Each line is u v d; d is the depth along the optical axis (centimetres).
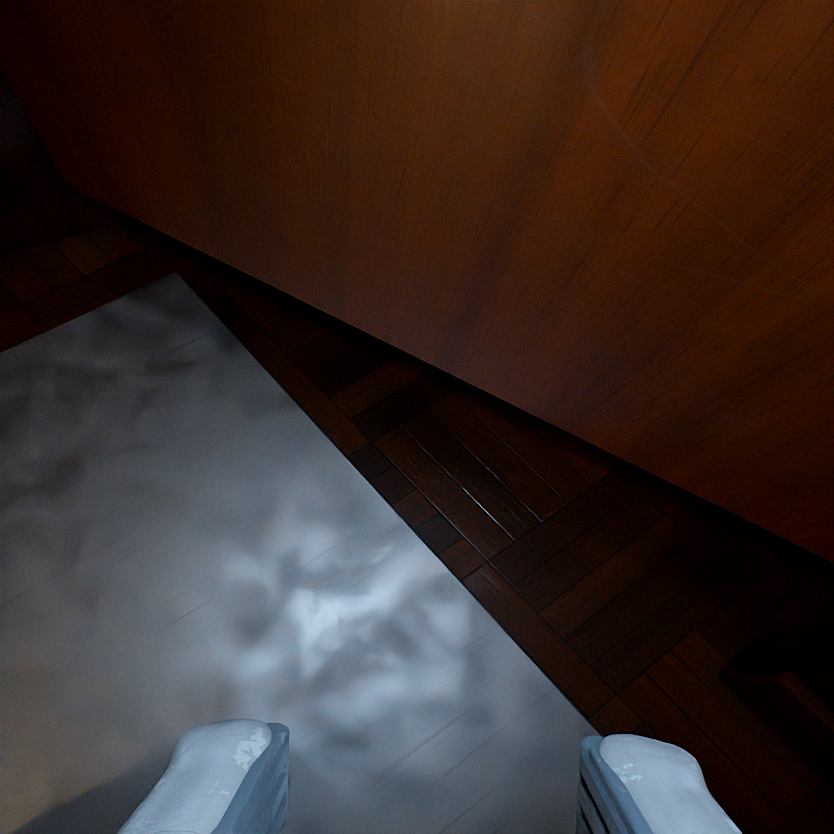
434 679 40.0
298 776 37.4
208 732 8.6
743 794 40.9
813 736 38.6
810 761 41.1
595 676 42.6
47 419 43.7
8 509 41.4
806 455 24.5
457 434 47.9
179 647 39.3
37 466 42.5
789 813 40.7
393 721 38.9
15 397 44.1
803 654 38.0
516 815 37.7
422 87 18.1
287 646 39.9
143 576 40.6
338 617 40.8
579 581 44.8
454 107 18.2
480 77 16.9
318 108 20.7
